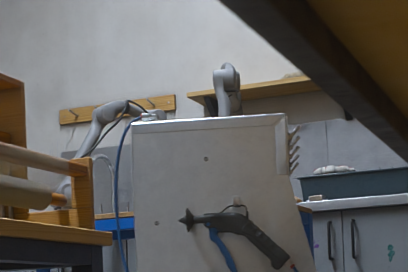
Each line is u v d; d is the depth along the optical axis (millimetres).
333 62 578
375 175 3153
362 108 705
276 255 1256
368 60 656
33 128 4239
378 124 773
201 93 3687
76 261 2124
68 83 4169
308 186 3249
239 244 1290
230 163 1296
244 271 1288
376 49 628
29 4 4261
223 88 2879
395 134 824
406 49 631
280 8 467
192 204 1300
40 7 4236
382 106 743
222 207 1295
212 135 1300
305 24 514
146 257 1305
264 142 1291
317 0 520
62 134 4177
